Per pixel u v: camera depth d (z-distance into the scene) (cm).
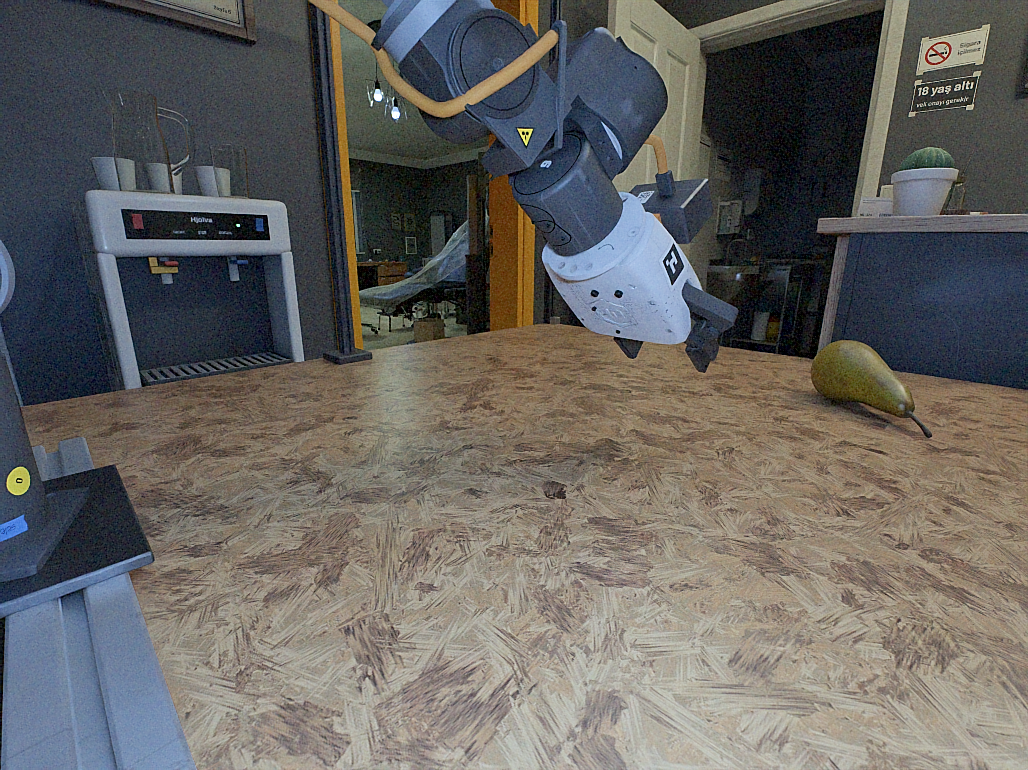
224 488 35.5
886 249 75.7
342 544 28.9
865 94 405.8
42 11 90.1
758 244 414.9
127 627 17.0
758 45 337.2
